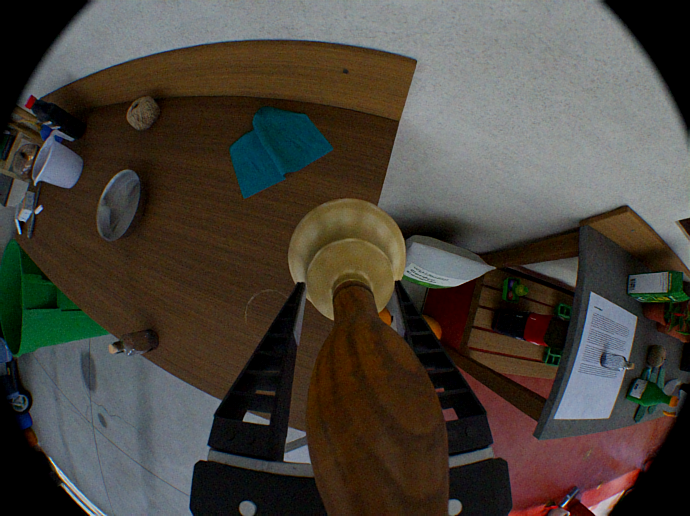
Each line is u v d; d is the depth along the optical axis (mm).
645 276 336
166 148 382
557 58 153
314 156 371
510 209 571
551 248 573
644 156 177
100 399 1120
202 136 382
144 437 1097
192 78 338
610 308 393
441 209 746
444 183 580
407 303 125
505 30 158
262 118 349
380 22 209
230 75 330
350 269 105
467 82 261
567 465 1020
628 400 357
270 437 67
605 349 382
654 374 350
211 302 349
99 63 258
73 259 361
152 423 1113
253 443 64
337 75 305
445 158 473
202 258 357
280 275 353
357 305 73
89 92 337
